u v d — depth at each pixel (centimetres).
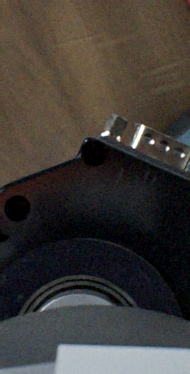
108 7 54.7
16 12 51.5
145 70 56.1
